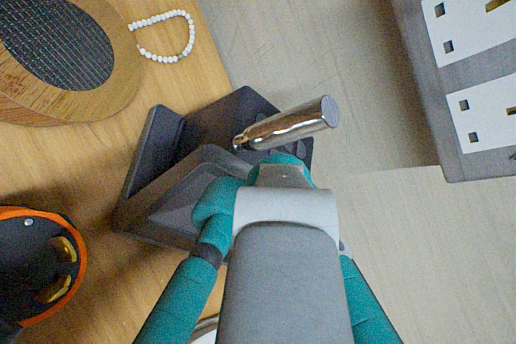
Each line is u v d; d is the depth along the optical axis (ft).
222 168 0.604
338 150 1.078
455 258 0.983
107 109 0.806
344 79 0.975
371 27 0.876
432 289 1.069
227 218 0.425
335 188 1.144
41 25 0.741
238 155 0.693
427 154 0.915
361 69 0.934
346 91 0.985
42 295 0.456
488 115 0.683
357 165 1.058
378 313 0.306
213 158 0.594
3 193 0.661
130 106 0.877
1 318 0.379
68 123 0.754
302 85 1.067
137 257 0.826
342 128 1.039
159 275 0.859
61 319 0.694
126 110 0.867
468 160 0.737
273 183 0.186
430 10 0.674
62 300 0.501
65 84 0.752
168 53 0.990
